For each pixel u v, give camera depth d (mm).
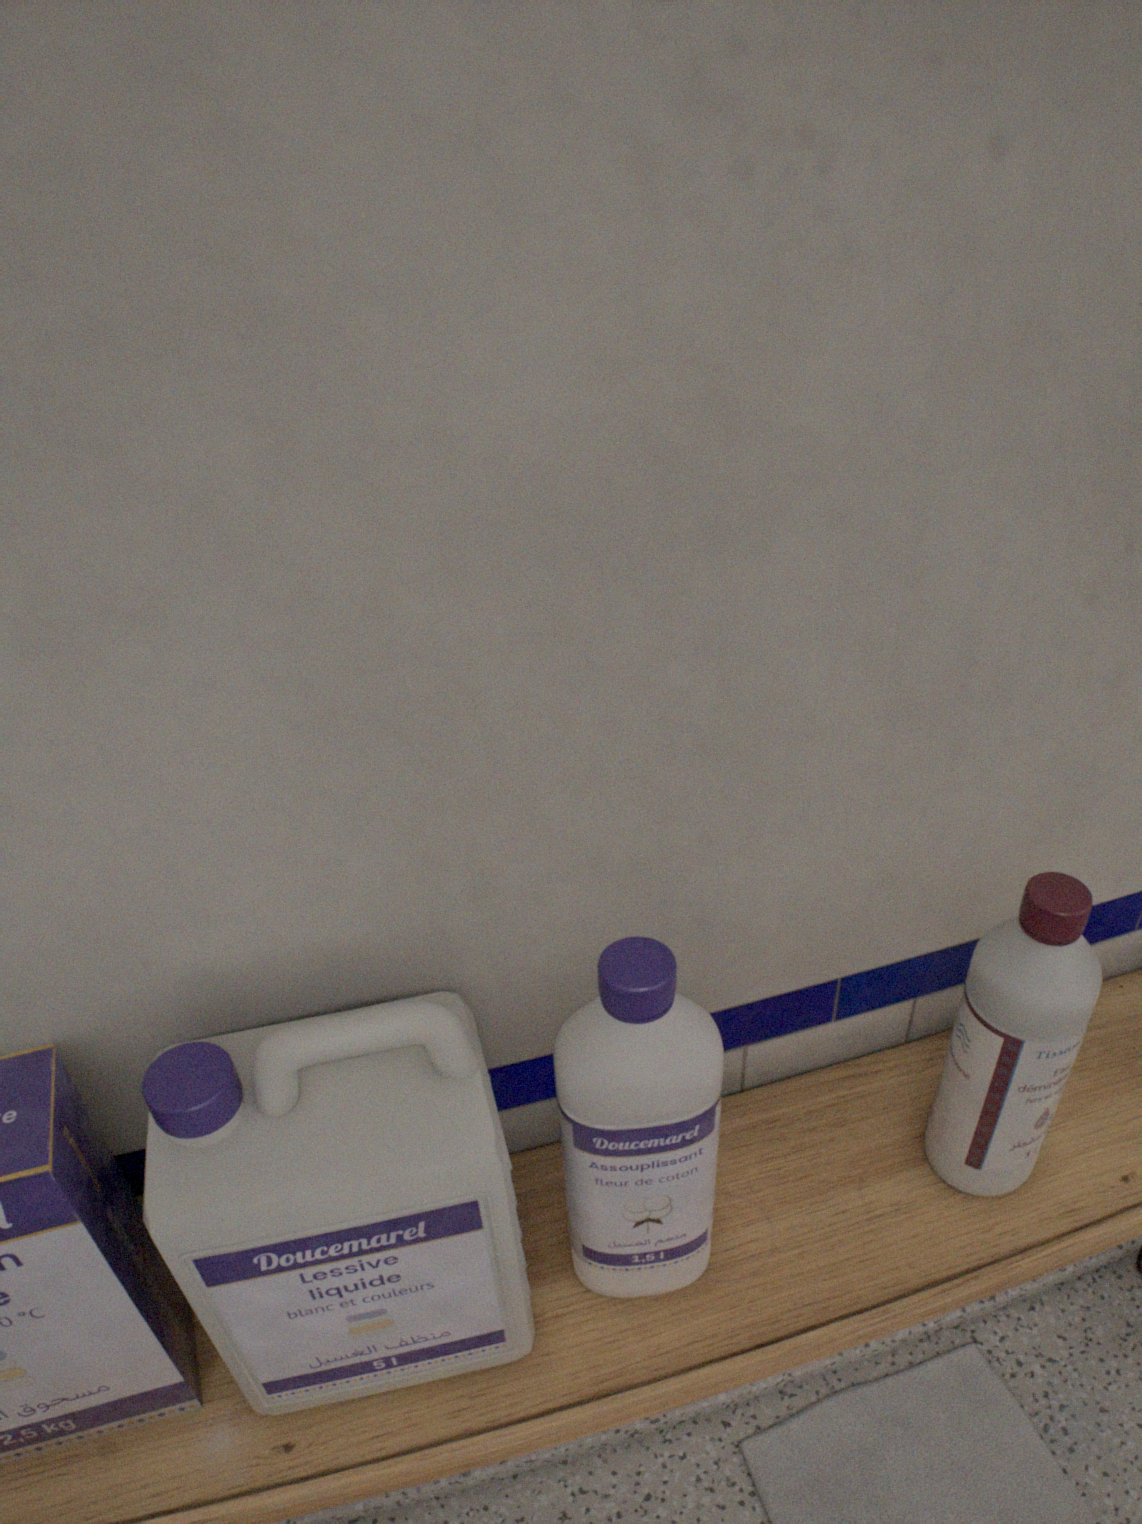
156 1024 645
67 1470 615
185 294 429
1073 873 824
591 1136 599
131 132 388
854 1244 731
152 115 387
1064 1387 1091
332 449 485
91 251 408
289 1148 536
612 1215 644
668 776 650
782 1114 828
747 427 537
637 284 480
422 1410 648
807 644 625
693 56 429
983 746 714
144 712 531
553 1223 759
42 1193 498
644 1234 658
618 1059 570
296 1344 589
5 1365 561
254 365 454
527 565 546
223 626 518
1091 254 532
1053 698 709
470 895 658
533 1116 796
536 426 506
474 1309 610
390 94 407
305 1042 532
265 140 404
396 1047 546
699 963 753
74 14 360
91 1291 550
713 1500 1025
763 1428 1084
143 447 459
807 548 588
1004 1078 677
